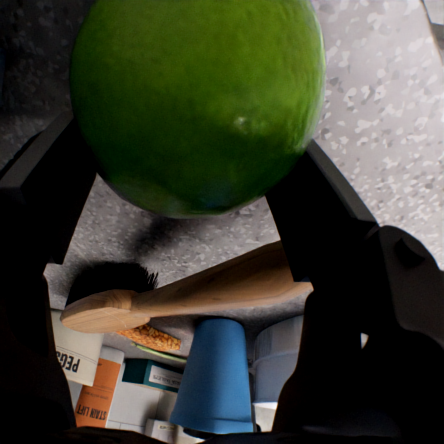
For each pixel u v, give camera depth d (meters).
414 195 0.079
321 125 0.070
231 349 0.194
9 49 0.066
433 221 0.086
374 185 0.081
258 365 0.222
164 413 0.567
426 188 0.075
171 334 0.294
